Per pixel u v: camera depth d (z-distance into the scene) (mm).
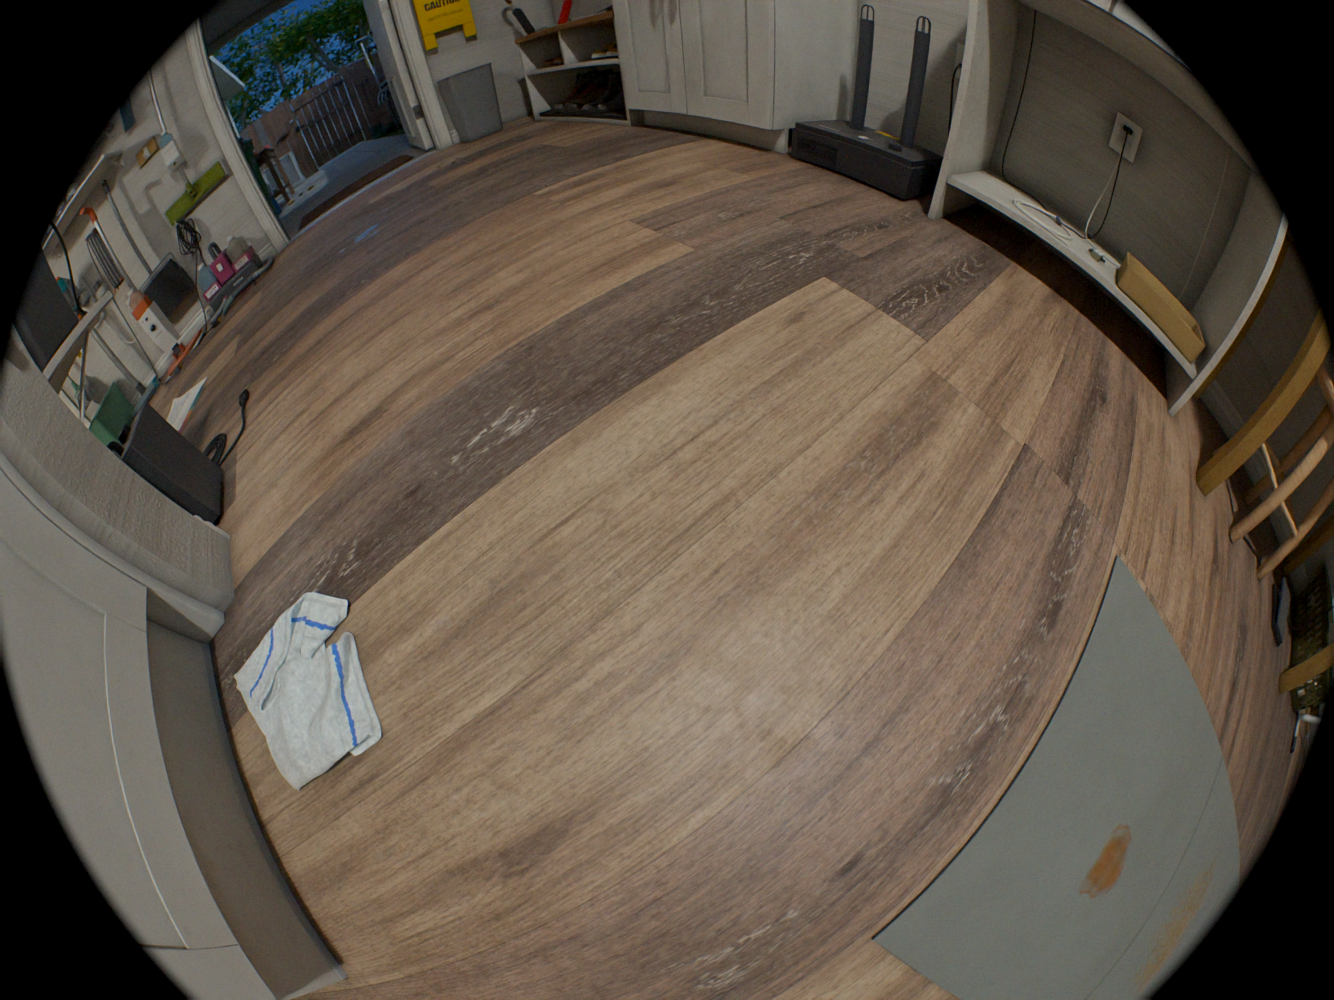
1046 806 219
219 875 125
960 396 434
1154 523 327
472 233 729
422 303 611
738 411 438
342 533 410
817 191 715
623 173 811
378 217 968
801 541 369
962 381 445
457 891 239
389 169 1431
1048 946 127
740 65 645
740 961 205
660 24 635
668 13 582
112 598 155
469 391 488
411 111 1219
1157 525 325
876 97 719
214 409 613
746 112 760
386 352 557
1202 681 207
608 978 201
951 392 437
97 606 124
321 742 278
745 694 314
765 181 743
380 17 615
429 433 463
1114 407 419
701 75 733
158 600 249
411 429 470
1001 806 232
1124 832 165
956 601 329
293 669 311
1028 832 212
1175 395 390
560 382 478
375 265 748
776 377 457
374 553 395
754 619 341
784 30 510
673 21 602
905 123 617
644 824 272
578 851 262
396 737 306
